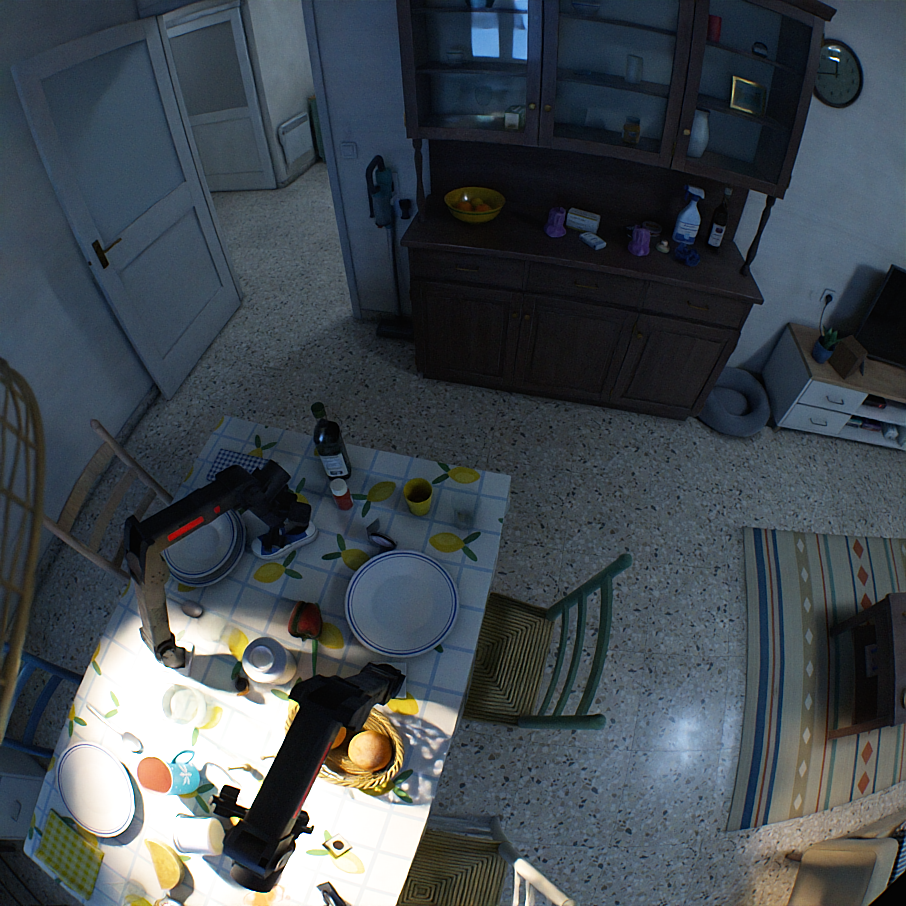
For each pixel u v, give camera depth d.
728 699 1.208
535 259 1.682
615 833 0.949
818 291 1.722
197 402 2.471
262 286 3.212
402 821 0.631
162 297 2.306
